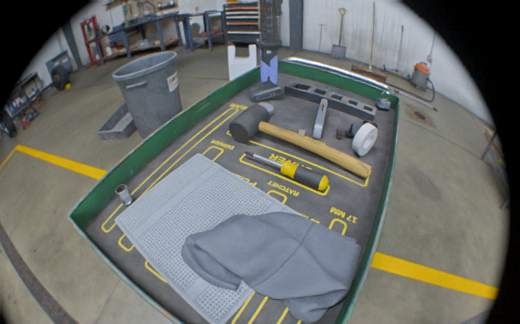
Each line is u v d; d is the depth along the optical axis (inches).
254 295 12.40
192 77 109.26
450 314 35.91
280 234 12.59
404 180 60.60
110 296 44.70
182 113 19.94
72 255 50.81
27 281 45.32
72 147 81.67
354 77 26.22
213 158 18.85
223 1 123.67
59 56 157.07
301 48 139.23
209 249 12.47
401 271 44.67
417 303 39.61
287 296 11.44
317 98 23.25
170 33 159.55
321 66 27.77
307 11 113.39
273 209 15.46
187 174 17.74
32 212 61.11
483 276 38.85
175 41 156.78
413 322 37.28
